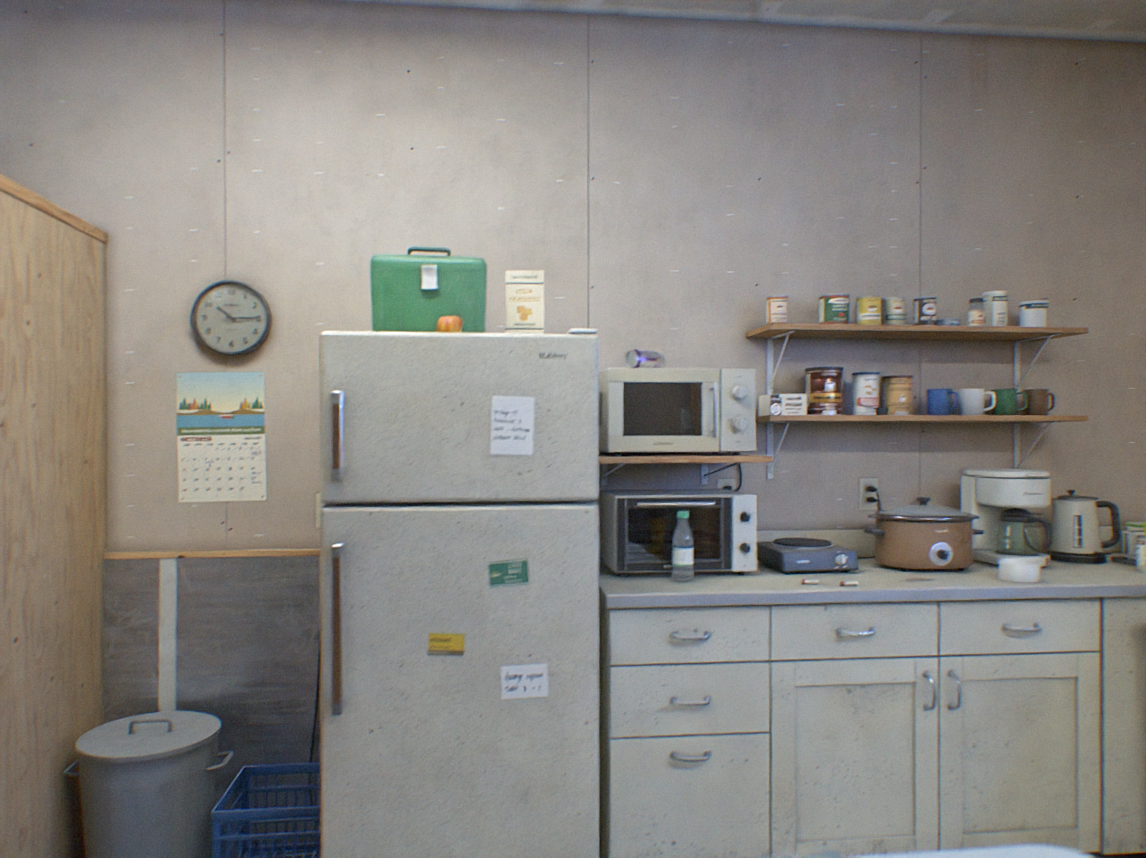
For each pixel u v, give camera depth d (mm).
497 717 2160
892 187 3054
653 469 2964
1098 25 3024
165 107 2780
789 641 2372
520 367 2161
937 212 3073
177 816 2403
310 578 2809
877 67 3045
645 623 2327
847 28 3032
